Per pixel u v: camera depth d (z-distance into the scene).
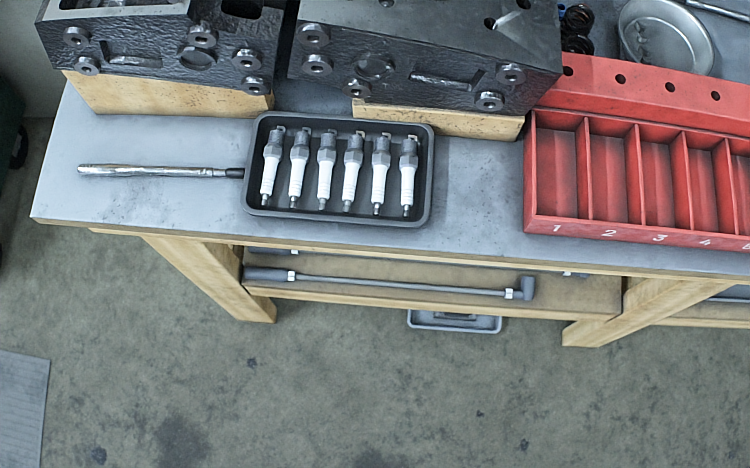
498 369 1.408
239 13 0.504
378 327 1.440
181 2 0.437
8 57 1.291
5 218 1.529
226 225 0.565
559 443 1.356
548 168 0.573
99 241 1.506
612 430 1.360
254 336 1.437
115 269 1.485
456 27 0.460
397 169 0.576
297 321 1.446
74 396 1.394
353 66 0.485
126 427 1.374
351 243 0.559
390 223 0.540
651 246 0.554
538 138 0.582
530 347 1.421
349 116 0.570
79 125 0.598
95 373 1.411
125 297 1.465
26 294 1.468
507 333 1.432
